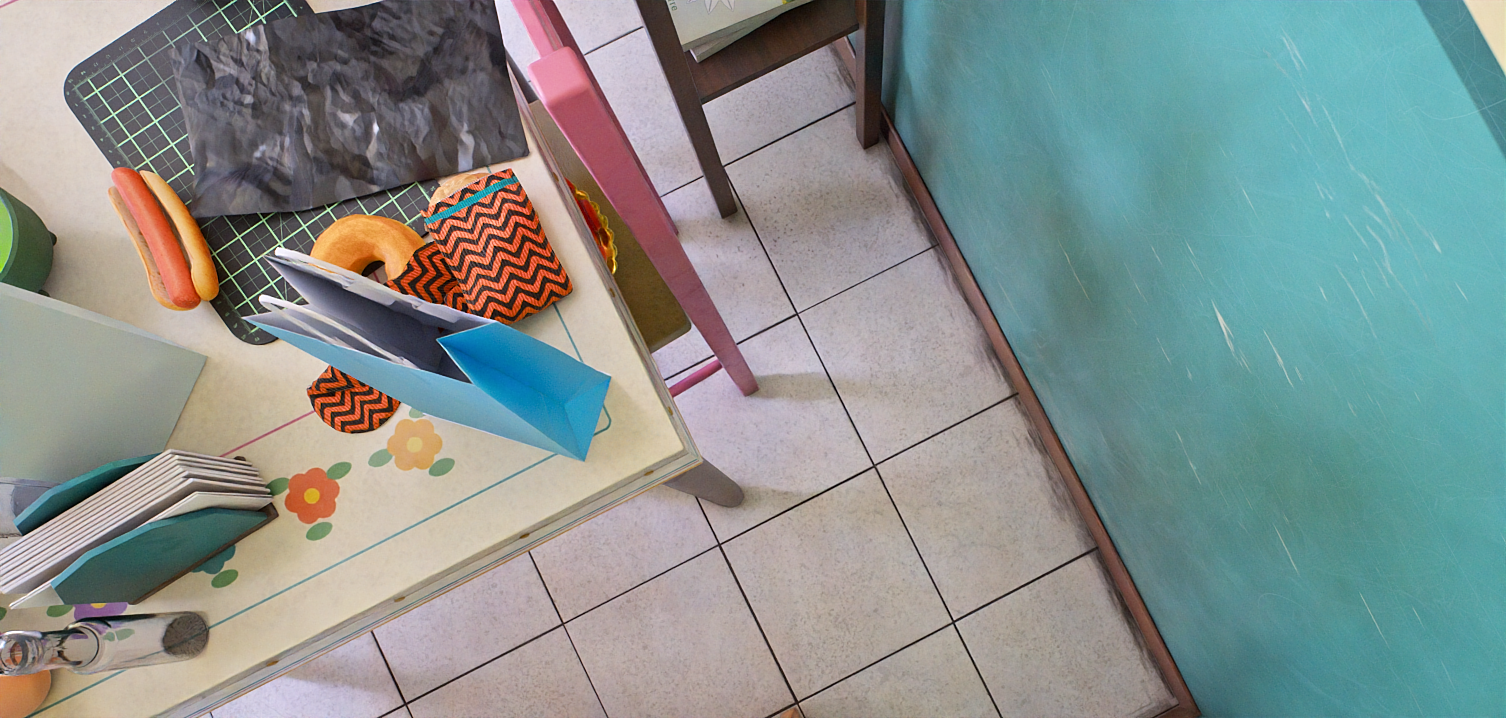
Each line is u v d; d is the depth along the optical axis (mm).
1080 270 986
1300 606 866
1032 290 1171
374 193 695
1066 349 1156
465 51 697
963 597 1439
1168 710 1431
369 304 578
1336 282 587
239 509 651
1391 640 736
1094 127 798
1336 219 558
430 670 1423
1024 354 1347
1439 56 436
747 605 1436
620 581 1436
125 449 651
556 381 617
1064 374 1213
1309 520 770
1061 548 1446
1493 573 578
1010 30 864
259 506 667
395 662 1424
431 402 598
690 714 1422
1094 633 1437
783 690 1426
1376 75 476
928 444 1455
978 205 1214
